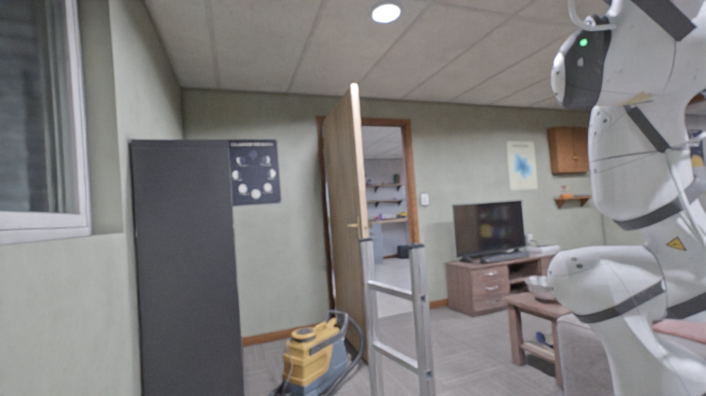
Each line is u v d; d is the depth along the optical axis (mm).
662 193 444
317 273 3058
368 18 1960
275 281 2923
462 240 3352
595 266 483
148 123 1589
